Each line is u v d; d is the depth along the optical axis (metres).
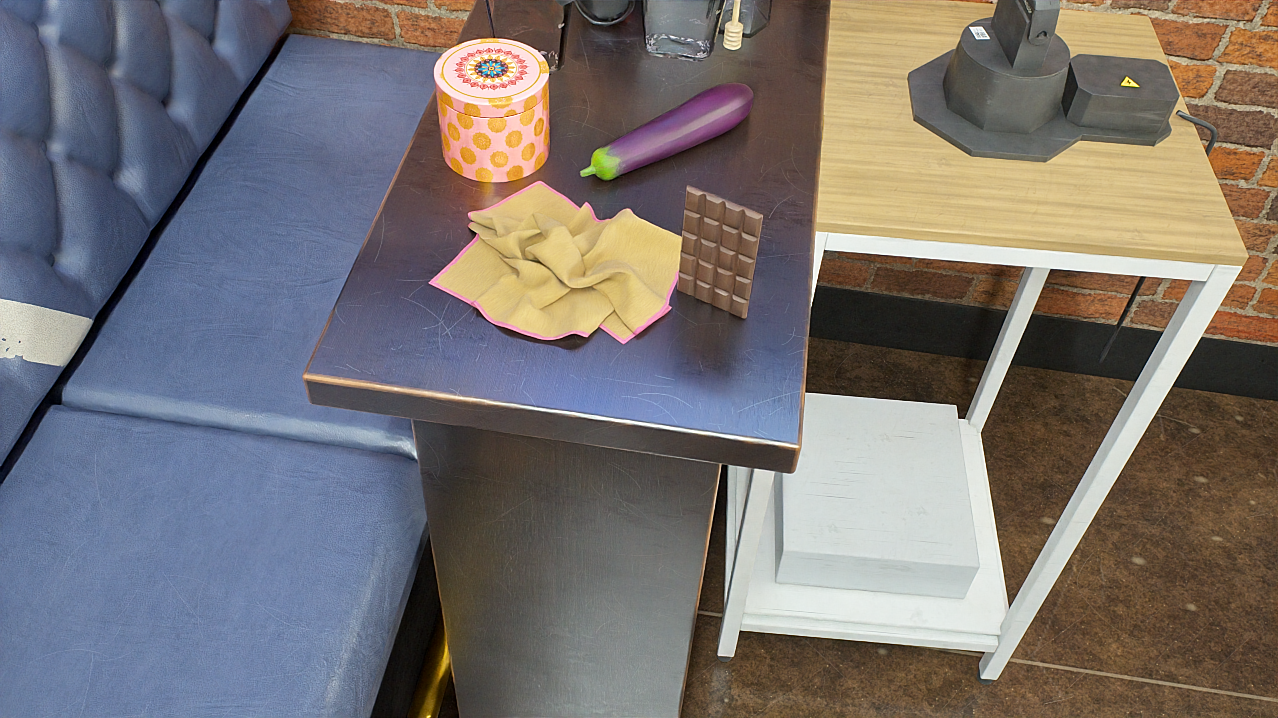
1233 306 2.229
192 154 1.545
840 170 1.267
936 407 2.007
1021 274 2.247
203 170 1.594
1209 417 2.354
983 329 2.363
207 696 1.084
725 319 1.024
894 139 1.310
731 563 1.912
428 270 1.048
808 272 1.070
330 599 1.159
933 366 2.413
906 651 1.965
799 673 1.929
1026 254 1.225
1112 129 1.327
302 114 1.689
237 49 1.648
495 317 1.010
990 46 1.299
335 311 1.008
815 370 2.390
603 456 1.094
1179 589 2.074
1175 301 2.241
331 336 0.988
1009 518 2.161
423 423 1.097
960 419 2.124
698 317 1.024
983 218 1.224
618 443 0.961
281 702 1.083
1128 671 1.960
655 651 1.359
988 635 1.844
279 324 1.410
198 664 1.106
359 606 1.161
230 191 1.567
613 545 1.205
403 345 0.985
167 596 1.154
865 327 2.407
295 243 1.508
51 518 1.204
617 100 1.237
